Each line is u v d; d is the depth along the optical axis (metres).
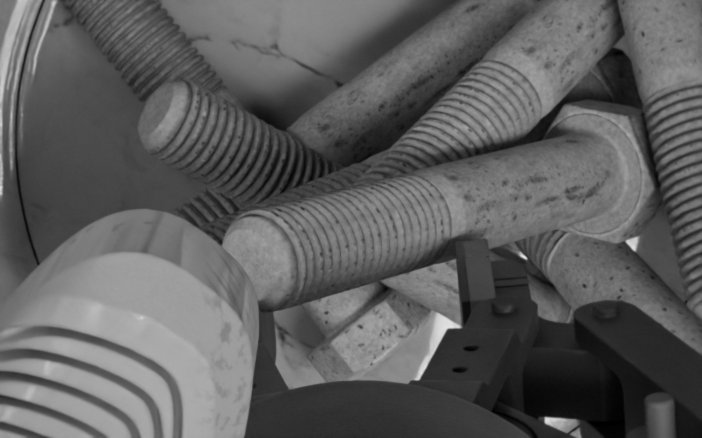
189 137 0.461
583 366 0.367
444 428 0.276
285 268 0.380
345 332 0.511
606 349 0.356
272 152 0.471
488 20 0.505
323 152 0.497
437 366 0.340
